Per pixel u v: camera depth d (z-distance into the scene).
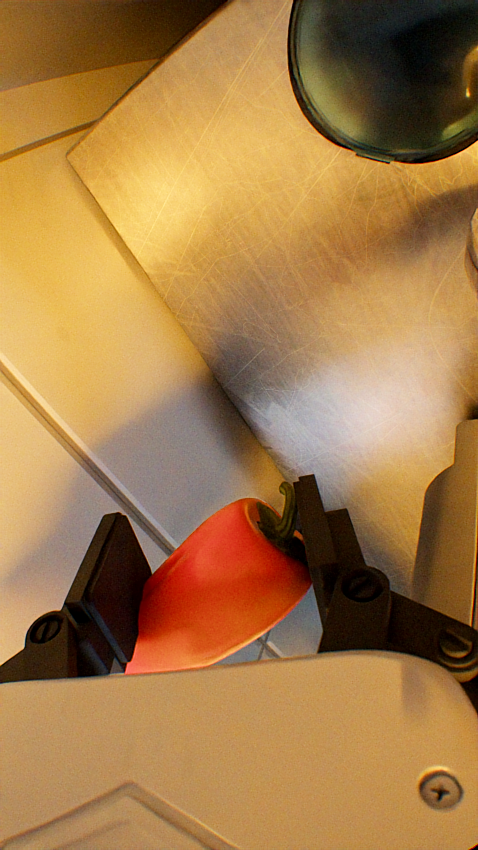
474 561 0.152
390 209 0.162
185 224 0.204
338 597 0.092
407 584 0.336
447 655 0.077
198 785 0.052
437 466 0.241
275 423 0.273
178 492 0.233
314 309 0.207
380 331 0.200
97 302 0.212
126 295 0.227
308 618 0.312
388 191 0.158
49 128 0.203
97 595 0.114
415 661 0.061
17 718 0.068
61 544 0.178
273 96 0.151
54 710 0.068
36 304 0.186
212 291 0.225
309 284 0.199
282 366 0.239
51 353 0.188
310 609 0.316
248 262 0.205
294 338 0.223
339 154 0.156
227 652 0.128
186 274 0.224
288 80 0.145
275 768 0.052
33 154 0.194
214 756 0.055
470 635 0.079
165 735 0.060
